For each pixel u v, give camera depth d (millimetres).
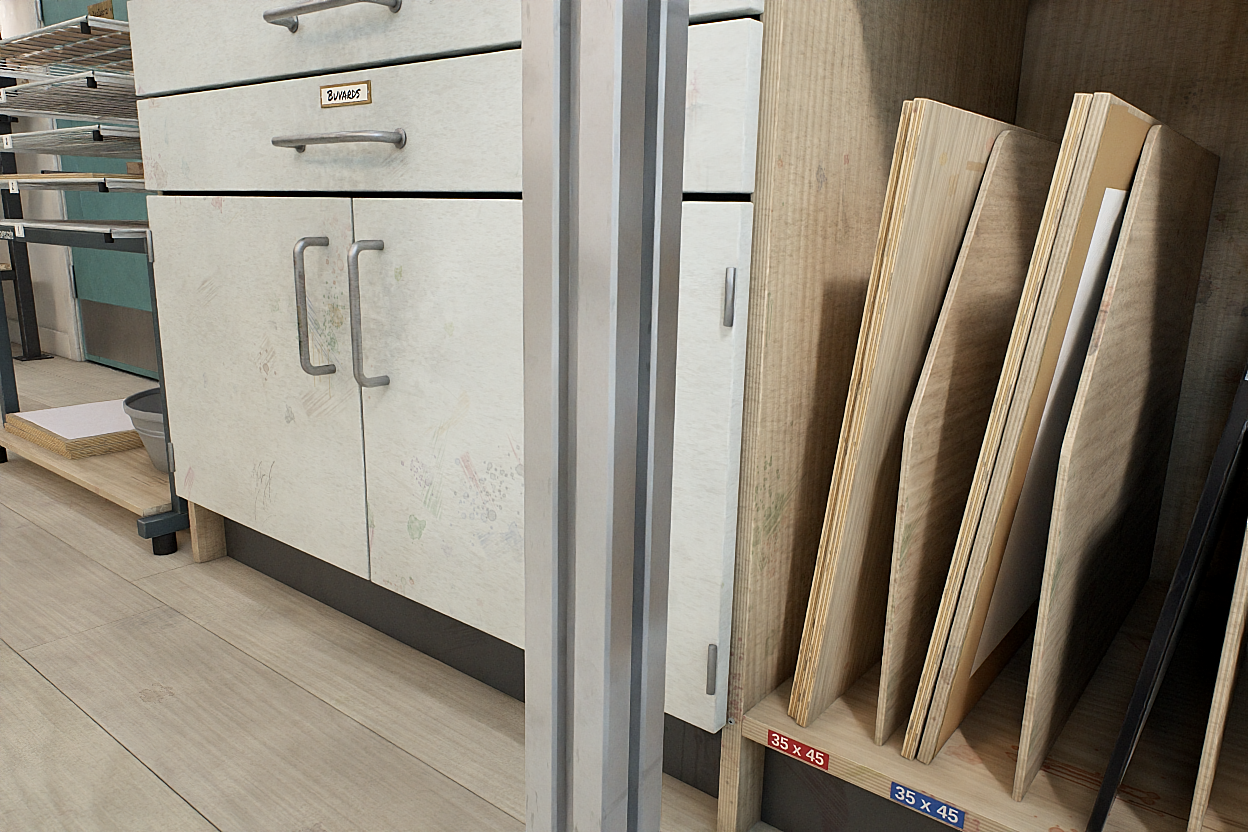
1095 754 642
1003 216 670
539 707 333
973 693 678
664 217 295
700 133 597
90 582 1177
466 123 736
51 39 1275
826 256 670
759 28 571
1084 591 650
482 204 740
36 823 720
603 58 266
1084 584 645
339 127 844
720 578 650
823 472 729
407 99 777
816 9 600
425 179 780
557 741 333
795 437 678
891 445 648
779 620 708
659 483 319
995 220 657
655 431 311
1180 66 871
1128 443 700
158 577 1197
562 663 328
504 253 733
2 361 1674
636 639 330
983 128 622
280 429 1006
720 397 623
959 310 626
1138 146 579
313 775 788
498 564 805
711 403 629
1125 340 615
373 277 850
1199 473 919
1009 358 541
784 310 632
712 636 663
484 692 929
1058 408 620
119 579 1188
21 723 857
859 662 728
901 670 654
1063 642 616
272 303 972
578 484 302
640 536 321
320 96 852
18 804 742
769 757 724
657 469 316
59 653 990
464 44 722
